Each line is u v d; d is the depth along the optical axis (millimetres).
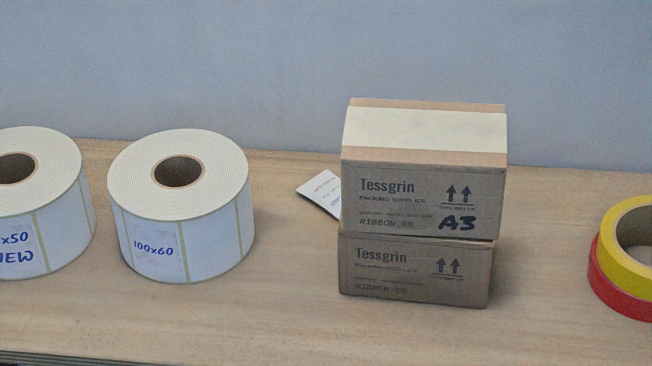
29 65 1005
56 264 908
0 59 1004
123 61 987
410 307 870
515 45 919
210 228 864
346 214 817
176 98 1007
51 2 954
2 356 857
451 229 814
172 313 873
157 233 858
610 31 898
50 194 874
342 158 781
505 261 905
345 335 850
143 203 863
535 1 889
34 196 873
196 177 916
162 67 985
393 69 953
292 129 1014
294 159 1014
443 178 782
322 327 857
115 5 947
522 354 830
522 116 968
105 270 911
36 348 849
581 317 856
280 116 1005
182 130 933
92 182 998
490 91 955
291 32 941
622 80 929
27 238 876
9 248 880
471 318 859
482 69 940
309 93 983
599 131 968
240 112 1008
